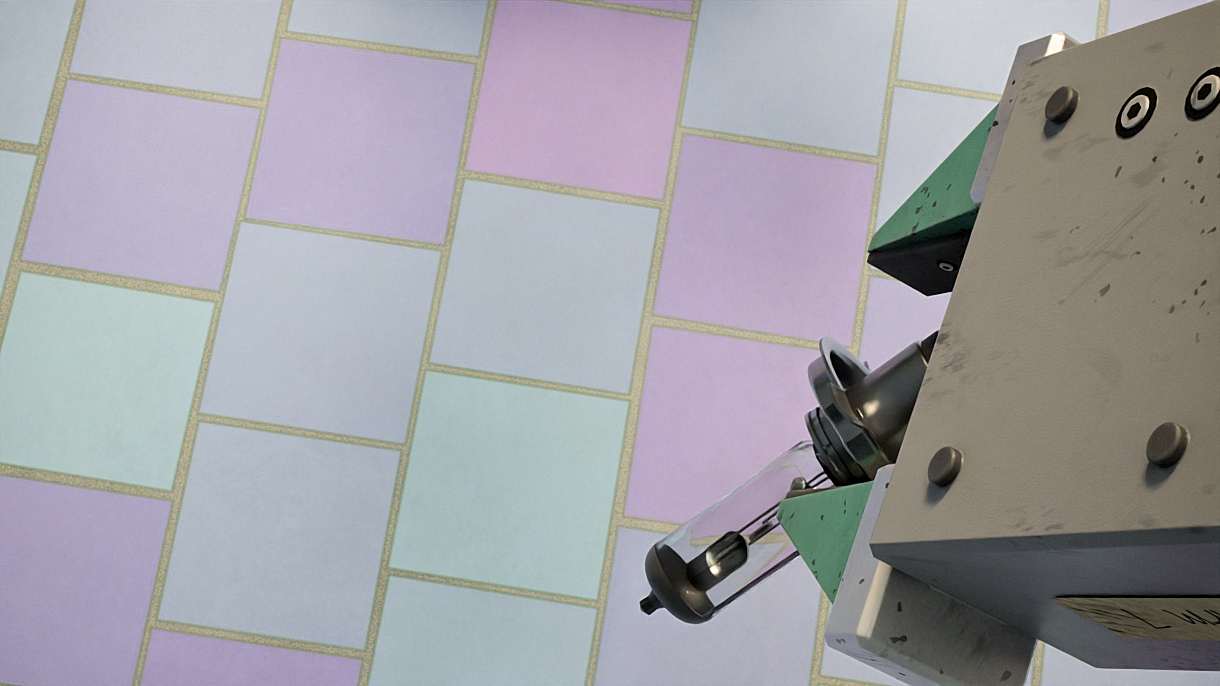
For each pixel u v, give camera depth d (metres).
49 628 0.567
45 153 0.605
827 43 0.619
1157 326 0.322
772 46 0.618
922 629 0.370
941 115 0.613
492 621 0.569
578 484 0.580
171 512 0.576
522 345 0.591
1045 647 0.569
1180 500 0.301
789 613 0.571
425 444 0.583
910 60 0.617
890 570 0.368
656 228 0.602
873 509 0.377
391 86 0.613
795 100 0.613
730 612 0.571
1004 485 0.336
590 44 0.617
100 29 0.616
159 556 0.573
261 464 0.580
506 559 0.574
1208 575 0.308
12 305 0.592
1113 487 0.314
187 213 0.601
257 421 0.584
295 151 0.607
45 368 0.587
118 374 0.587
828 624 0.374
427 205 0.603
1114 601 0.334
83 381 0.586
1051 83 0.374
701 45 0.618
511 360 0.590
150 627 0.567
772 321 0.594
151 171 0.604
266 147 0.607
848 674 0.567
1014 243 0.362
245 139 0.607
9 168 0.604
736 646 0.568
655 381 0.589
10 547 0.573
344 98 0.611
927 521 0.348
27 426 0.583
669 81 0.614
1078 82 0.367
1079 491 0.320
